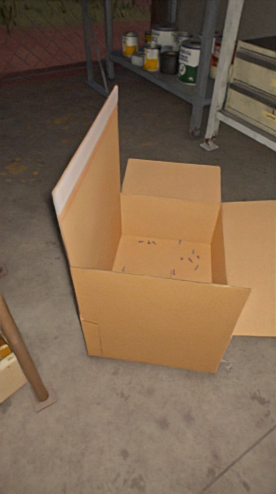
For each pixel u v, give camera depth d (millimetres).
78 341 826
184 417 702
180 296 568
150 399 728
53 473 623
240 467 638
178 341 686
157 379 761
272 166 1484
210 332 642
